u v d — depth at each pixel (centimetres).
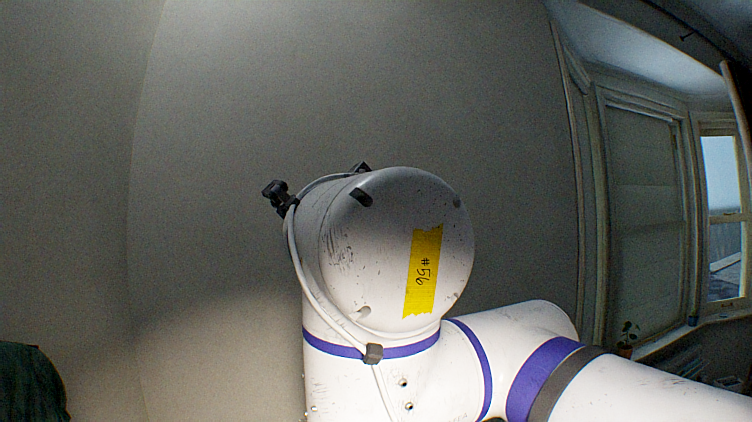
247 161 81.0
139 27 70.0
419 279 17.3
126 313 68.0
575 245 95.0
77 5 42.7
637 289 148.8
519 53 100.0
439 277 17.9
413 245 17.2
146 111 77.3
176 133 78.3
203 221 77.2
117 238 67.7
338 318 17.7
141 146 76.1
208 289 75.3
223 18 84.1
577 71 131.6
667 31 125.8
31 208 37.6
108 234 63.7
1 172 30.0
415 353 18.0
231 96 82.1
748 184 150.9
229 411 71.4
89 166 56.1
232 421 71.0
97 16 50.6
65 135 47.0
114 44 60.0
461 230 18.7
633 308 146.8
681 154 173.3
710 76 137.8
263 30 85.8
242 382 73.4
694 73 140.4
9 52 28.1
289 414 74.3
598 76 157.1
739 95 122.3
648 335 147.7
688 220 167.8
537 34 102.9
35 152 38.4
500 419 70.5
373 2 92.8
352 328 17.4
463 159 91.2
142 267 72.5
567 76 102.3
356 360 17.2
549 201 94.9
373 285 16.2
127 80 69.1
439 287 17.8
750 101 115.1
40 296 37.5
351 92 87.9
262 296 77.6
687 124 171.6
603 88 154.9
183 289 74.0
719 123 164.2
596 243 136.6
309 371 19.1
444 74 93.6
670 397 10.4
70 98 47.2
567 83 101.7
